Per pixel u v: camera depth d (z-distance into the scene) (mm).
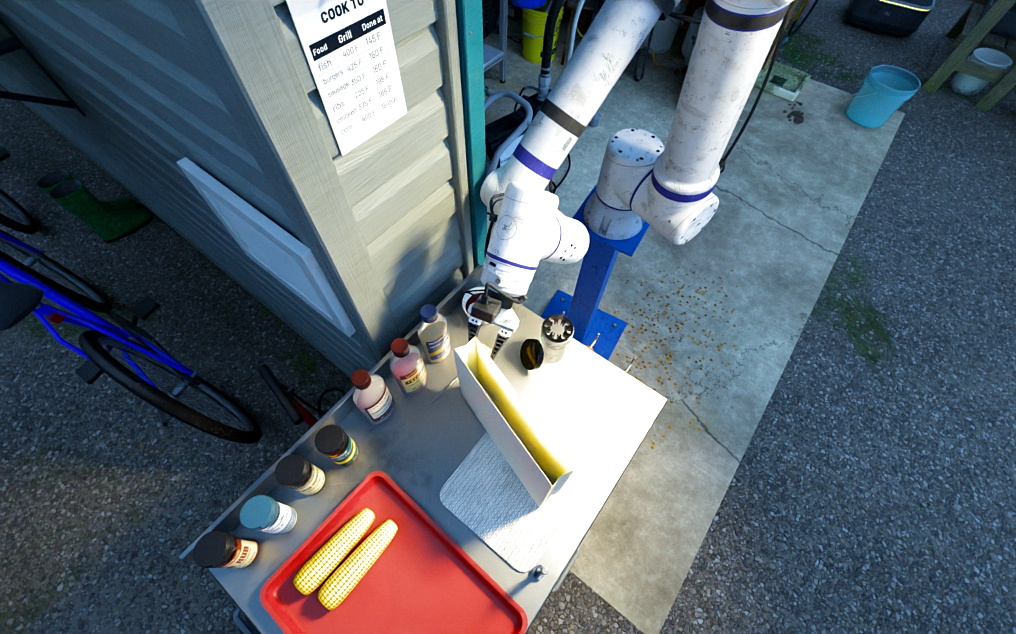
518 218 760
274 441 1838
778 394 2000
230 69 477
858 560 1655
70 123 1915
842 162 2859
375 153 723
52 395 1921
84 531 1648
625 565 1629
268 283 1478
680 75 3351
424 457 941
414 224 918
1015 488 1806
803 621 1551
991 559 1667
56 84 1301
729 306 2247
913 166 2854
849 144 2958
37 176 2627
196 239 1942
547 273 2332
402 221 893
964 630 1547
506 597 791
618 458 949
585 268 1636
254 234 944
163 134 934
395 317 1062
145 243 2377
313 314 1329
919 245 2495
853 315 2235
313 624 782
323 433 840
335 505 887
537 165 884
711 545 1670
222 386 1960
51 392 1928
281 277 1070
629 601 1570
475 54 743
